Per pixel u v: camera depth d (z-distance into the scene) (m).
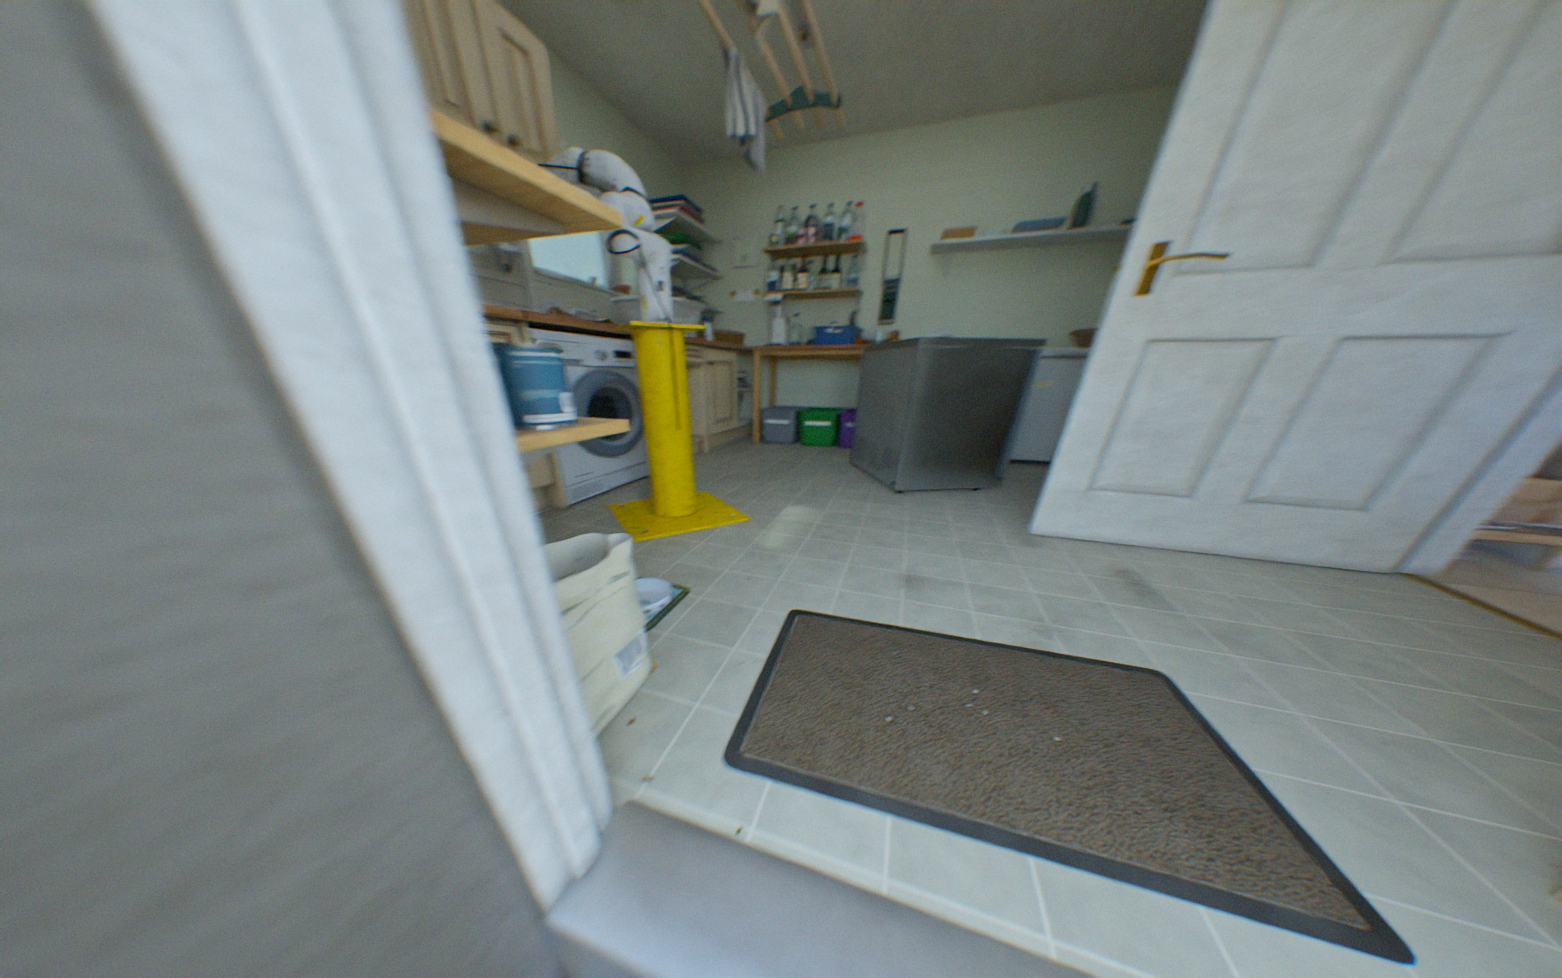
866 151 2.508
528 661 0.314
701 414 2.554
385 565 0.224
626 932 0.389
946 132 2.358
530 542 0.312
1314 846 0.470
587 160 1.103
